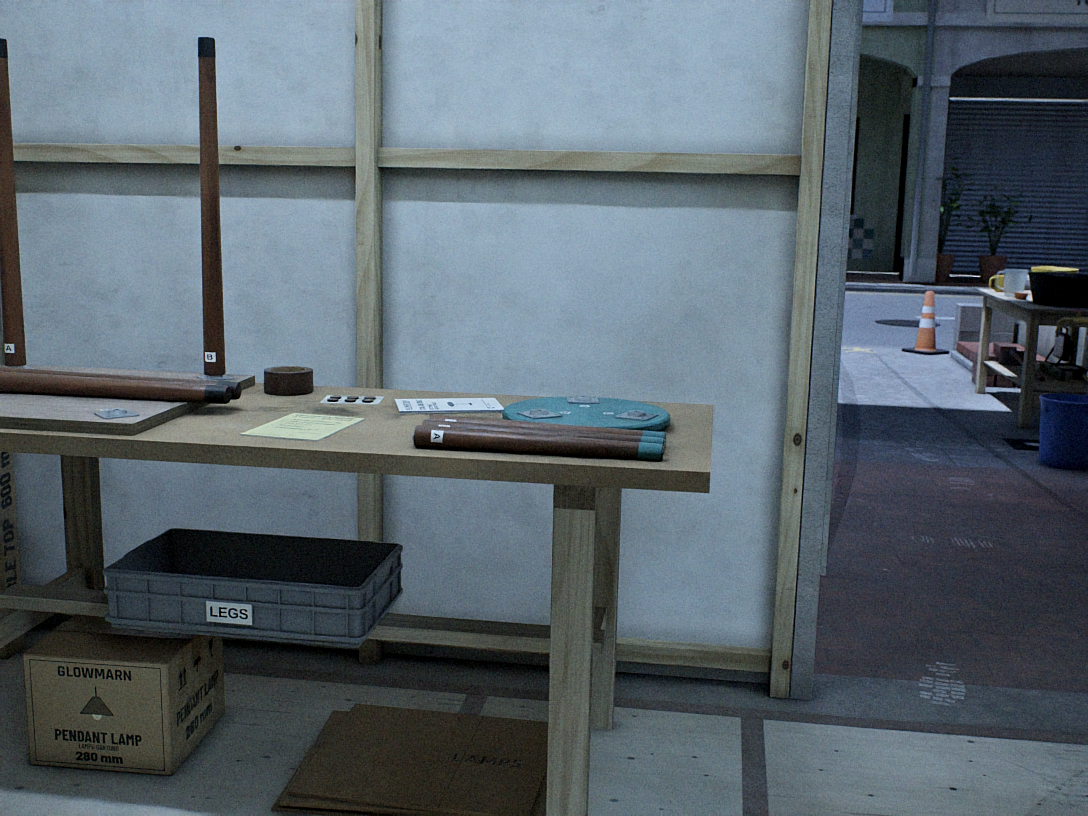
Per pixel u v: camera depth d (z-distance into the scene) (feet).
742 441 9.049
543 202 8.960
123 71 9.279
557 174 8.907
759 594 9.239
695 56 8.606
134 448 6.729
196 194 9.364
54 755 7.764
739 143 8.667
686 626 9.375
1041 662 9.908
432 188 9.070
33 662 7.657
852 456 17.583
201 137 8.070
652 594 9.371
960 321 28.619
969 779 7.888
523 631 7.617
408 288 9.236
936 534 13.618
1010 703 9.092
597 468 6.337
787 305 8.819
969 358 26.921
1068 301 19.855
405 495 9.540
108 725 7.684
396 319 9.295
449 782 7.482
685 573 9.300
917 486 15.850
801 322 8.600
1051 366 21.691
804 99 8.442
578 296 9.045
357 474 9.328
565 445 6.509
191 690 7.987
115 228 9.518
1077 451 16.925
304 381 8.248
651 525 9.274
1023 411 19.935
